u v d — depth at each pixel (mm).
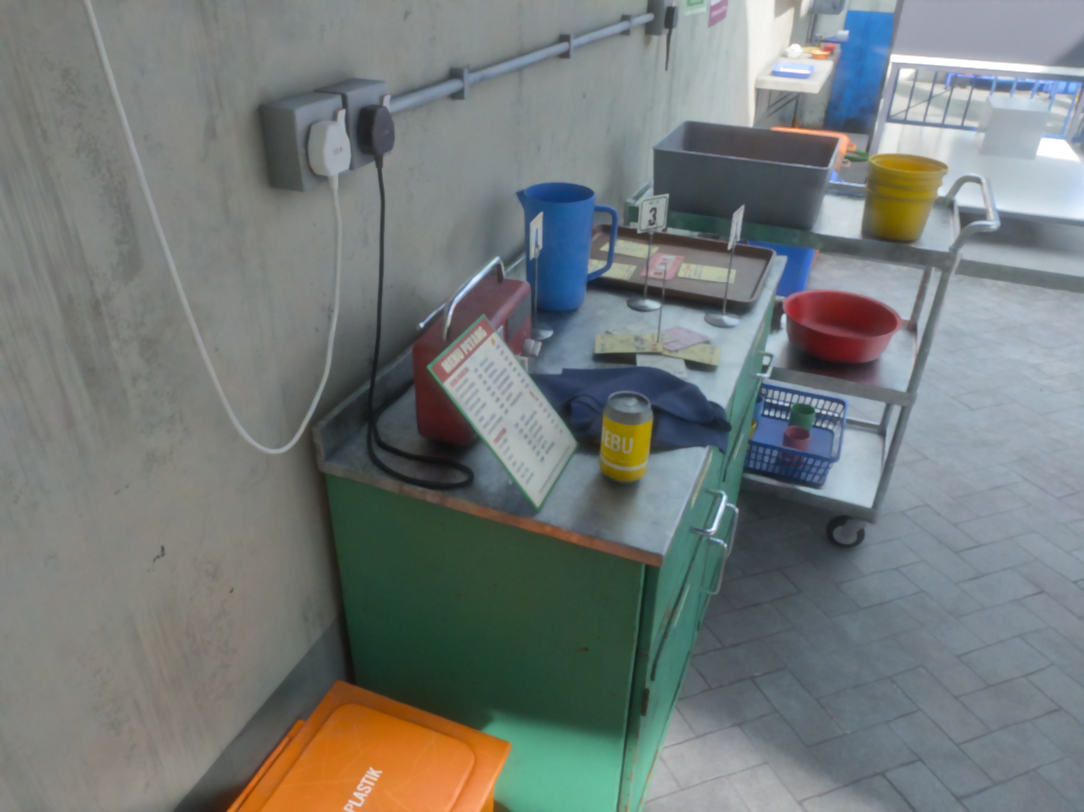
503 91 1375
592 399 1148
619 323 1417
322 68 924
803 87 3884
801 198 1849
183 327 812
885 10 6041
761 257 1695
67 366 697
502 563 1030
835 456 2142
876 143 4204
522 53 1412
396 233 1152
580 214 1360
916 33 3895
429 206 1224
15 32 594
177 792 964
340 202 1012
